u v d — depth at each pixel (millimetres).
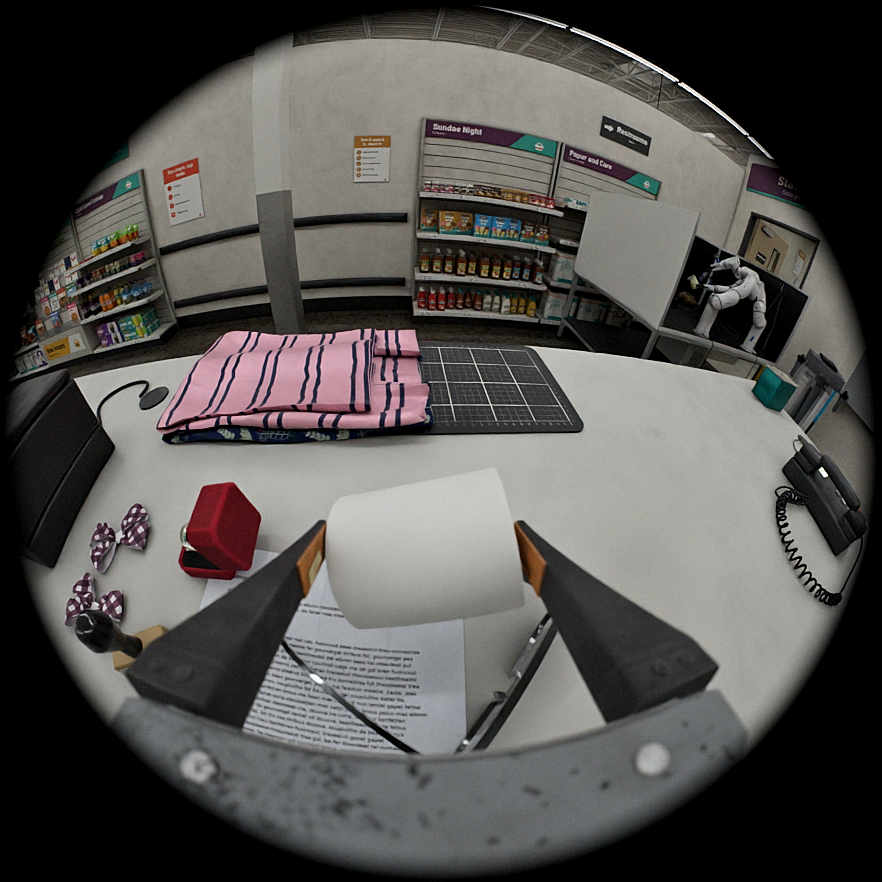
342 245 2395
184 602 181
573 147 1818
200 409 315
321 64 1150
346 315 2773
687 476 328
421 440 335
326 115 1516
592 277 2069
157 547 207
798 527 267
